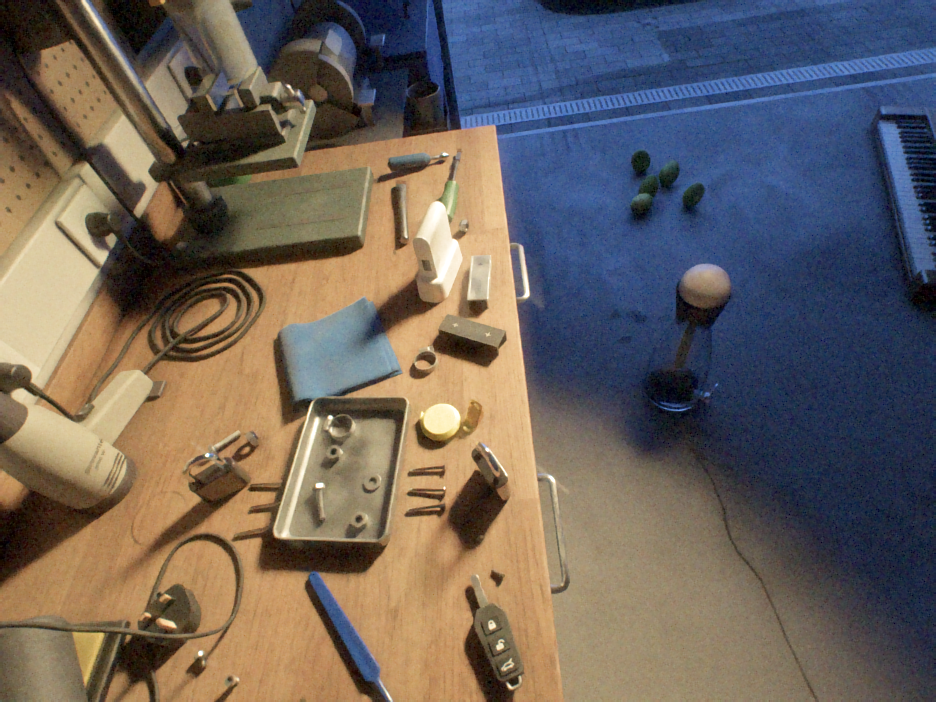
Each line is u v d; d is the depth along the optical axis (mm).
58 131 739
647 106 2644
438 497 582
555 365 1752
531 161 2487
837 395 1550
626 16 3312
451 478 593
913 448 1426
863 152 2204
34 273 655
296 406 670
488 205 888
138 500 630
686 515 1399
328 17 1189
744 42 2909
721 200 2140
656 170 2317
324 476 613
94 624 524
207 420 690
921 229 1812
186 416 698
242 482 613
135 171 858
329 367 709
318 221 878
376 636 504
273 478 624
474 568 530
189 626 517
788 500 1387
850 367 1601
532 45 3240
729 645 1209
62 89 754
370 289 801
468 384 669
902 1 2953
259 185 971
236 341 767
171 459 660
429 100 1196
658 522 1397
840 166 2170
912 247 1769
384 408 659
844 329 1686
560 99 2800
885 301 1731
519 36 3343
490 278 772
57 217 697
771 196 2115
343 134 1120
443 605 513
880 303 1729
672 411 1591
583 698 1184
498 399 649
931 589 1222
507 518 557
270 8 1604
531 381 1725
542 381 1720
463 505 572
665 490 1447
